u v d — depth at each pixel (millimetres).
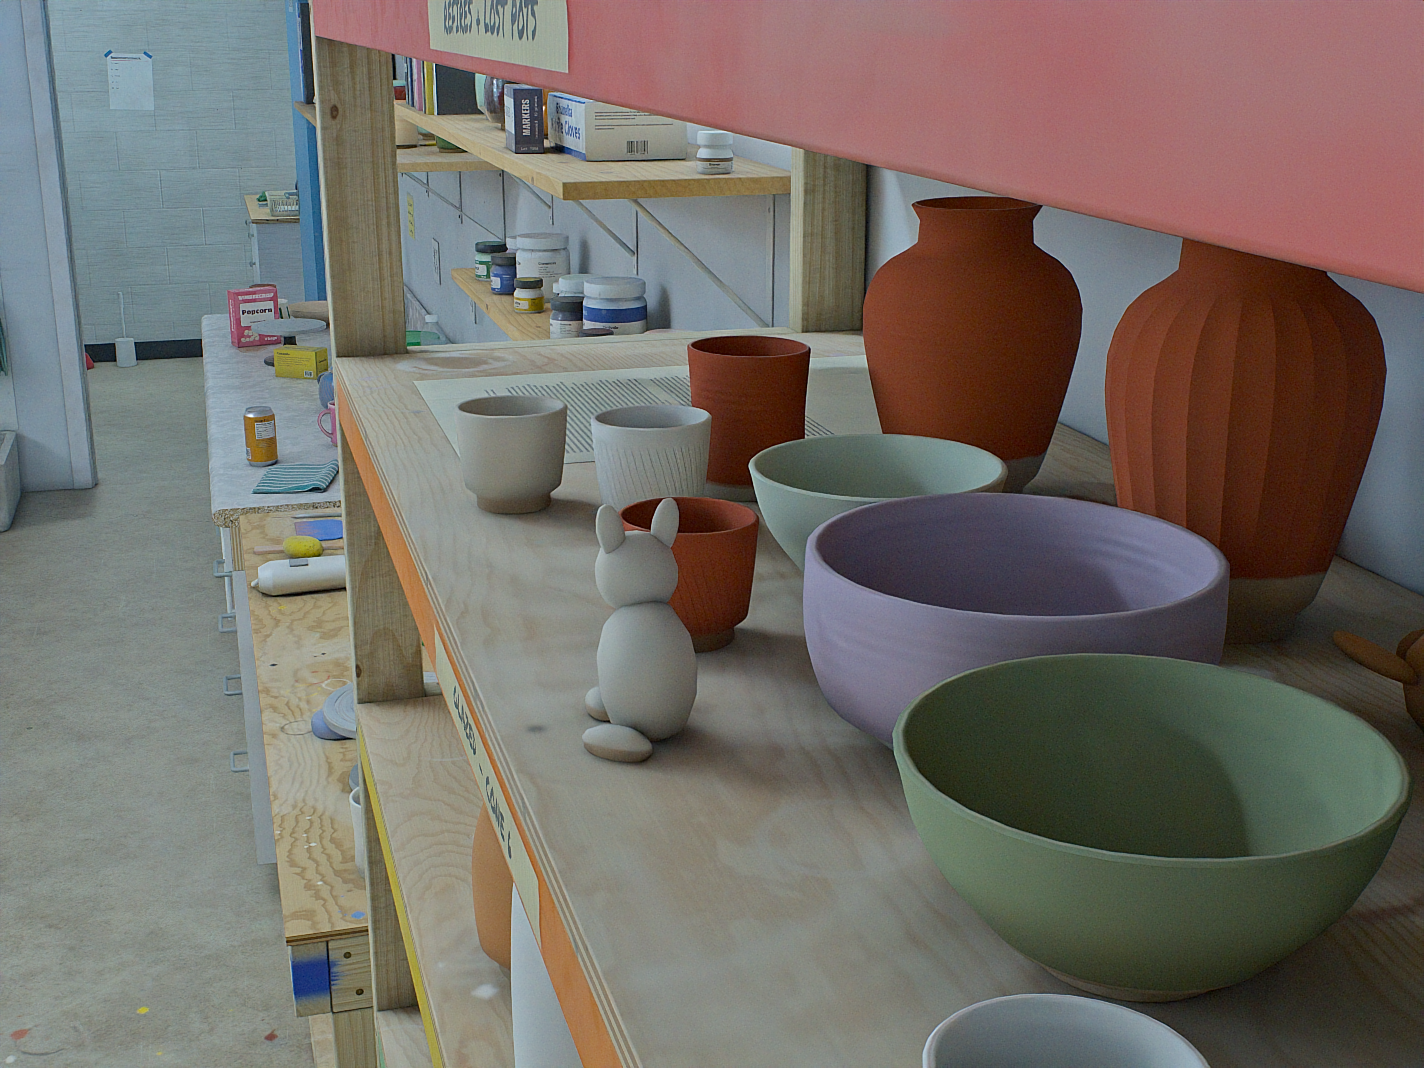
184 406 8220
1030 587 813
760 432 1067
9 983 3373
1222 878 474
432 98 2759
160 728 4561
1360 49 159
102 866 3831
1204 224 186
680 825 656
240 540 3423
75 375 6695
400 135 3600
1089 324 1242
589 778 696
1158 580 771
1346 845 483
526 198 3343
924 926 584
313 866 1945
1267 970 557
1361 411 792
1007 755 611
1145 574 778
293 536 3031
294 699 2412
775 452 937
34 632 5259
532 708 765
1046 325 1011
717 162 1786
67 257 6568
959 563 814
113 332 9213
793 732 740
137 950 3490
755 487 895
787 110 313
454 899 1268
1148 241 1156
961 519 809
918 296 1014
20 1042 3181
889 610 669
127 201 9050
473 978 1165
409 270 5365
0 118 6379
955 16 241
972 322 1002
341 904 1863
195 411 8119
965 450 937
